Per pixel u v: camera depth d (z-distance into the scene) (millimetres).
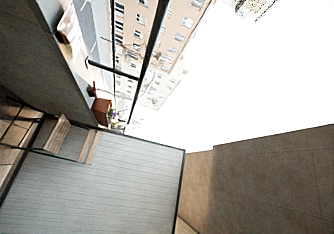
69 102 1254
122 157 1938
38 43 615
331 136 1087
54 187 1623
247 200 1588
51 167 1657
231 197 1802
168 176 2075
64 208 1605
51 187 1614
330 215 982
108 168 1849
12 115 1387
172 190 2043
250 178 1627
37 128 1701
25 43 631
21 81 1022
